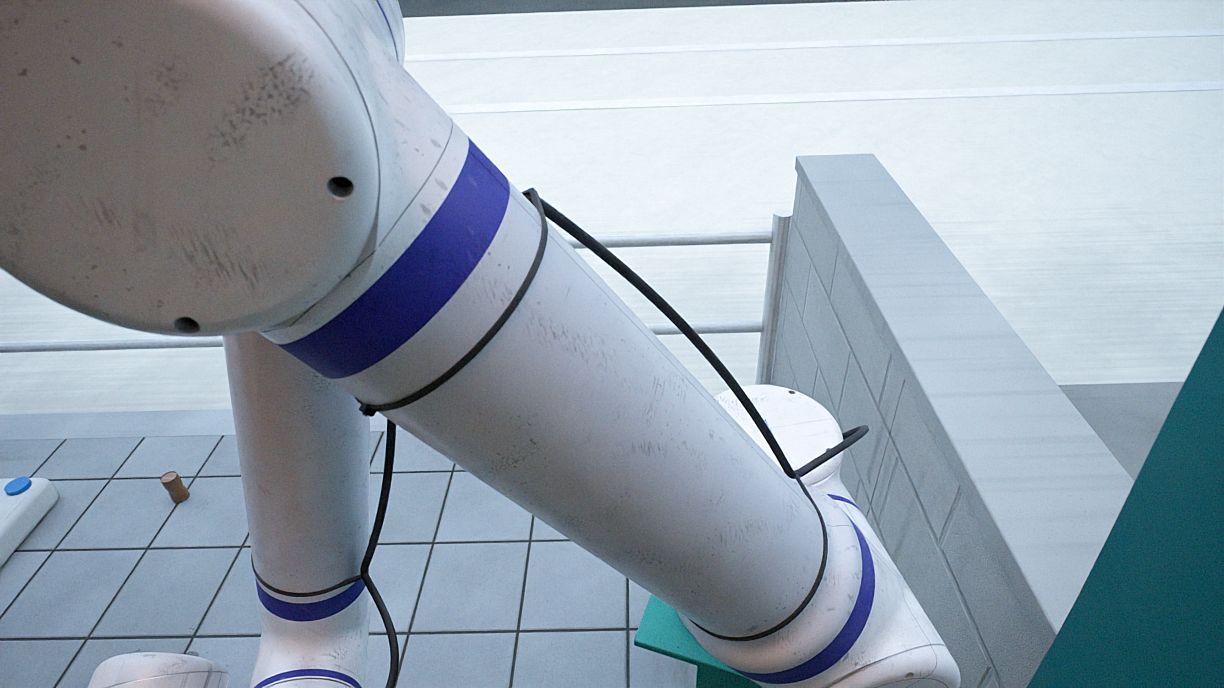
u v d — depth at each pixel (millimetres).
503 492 371
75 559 2095
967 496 966
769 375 2415
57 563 2085
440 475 2330
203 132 208
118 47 190
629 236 2108
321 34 218
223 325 246
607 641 1826
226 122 207
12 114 194
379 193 246
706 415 403
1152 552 270
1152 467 266
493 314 294
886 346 1294
